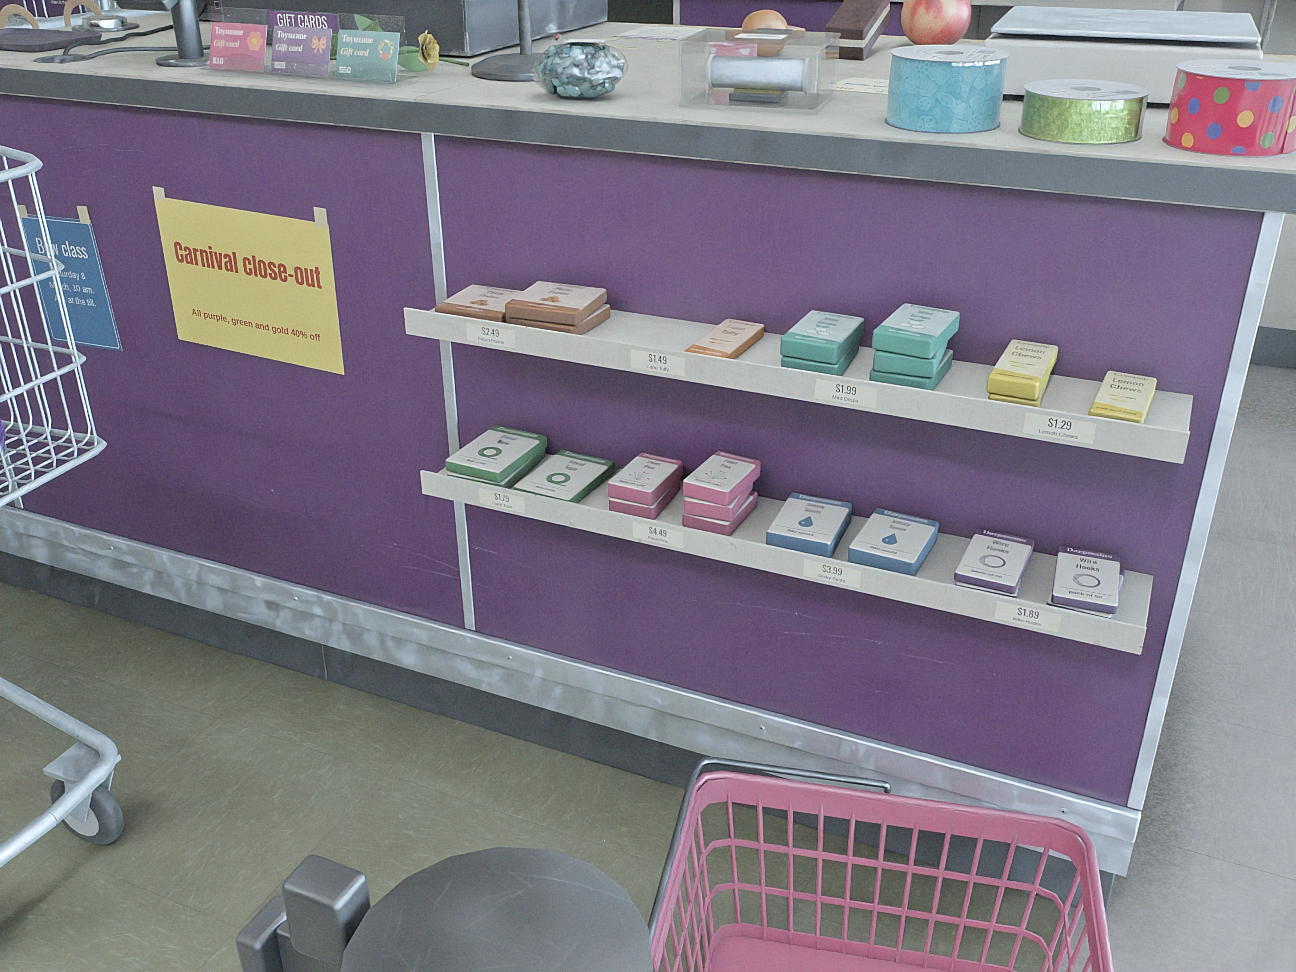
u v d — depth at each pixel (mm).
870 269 1226
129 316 1707
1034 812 1408
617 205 1314
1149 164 1058
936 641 1379
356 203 1459
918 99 1148
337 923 272
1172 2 2457
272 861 1571
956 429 1260
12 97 1622
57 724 1585
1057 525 1258
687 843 1308
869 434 1304
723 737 1574
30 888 1533
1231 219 1069
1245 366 1113
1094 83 1158
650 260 1326
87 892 1526
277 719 1830
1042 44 1262
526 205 1361
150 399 1762
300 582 1795
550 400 1462
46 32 1799
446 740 1784
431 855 1579
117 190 1614
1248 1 2757
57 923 1482
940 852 1545
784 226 1244
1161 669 1275
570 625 1605
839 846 1589
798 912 1490
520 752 1759
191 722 1825
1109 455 1204
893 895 1513
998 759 1412
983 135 1143
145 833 1618
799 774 1371
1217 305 1103
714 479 1303
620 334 1300
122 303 1701
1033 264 1156
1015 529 1280
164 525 1871
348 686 1898
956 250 1181
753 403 1347
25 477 1968
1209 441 1158
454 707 1815
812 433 1332
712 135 1213
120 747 1775
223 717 1835
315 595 1775
